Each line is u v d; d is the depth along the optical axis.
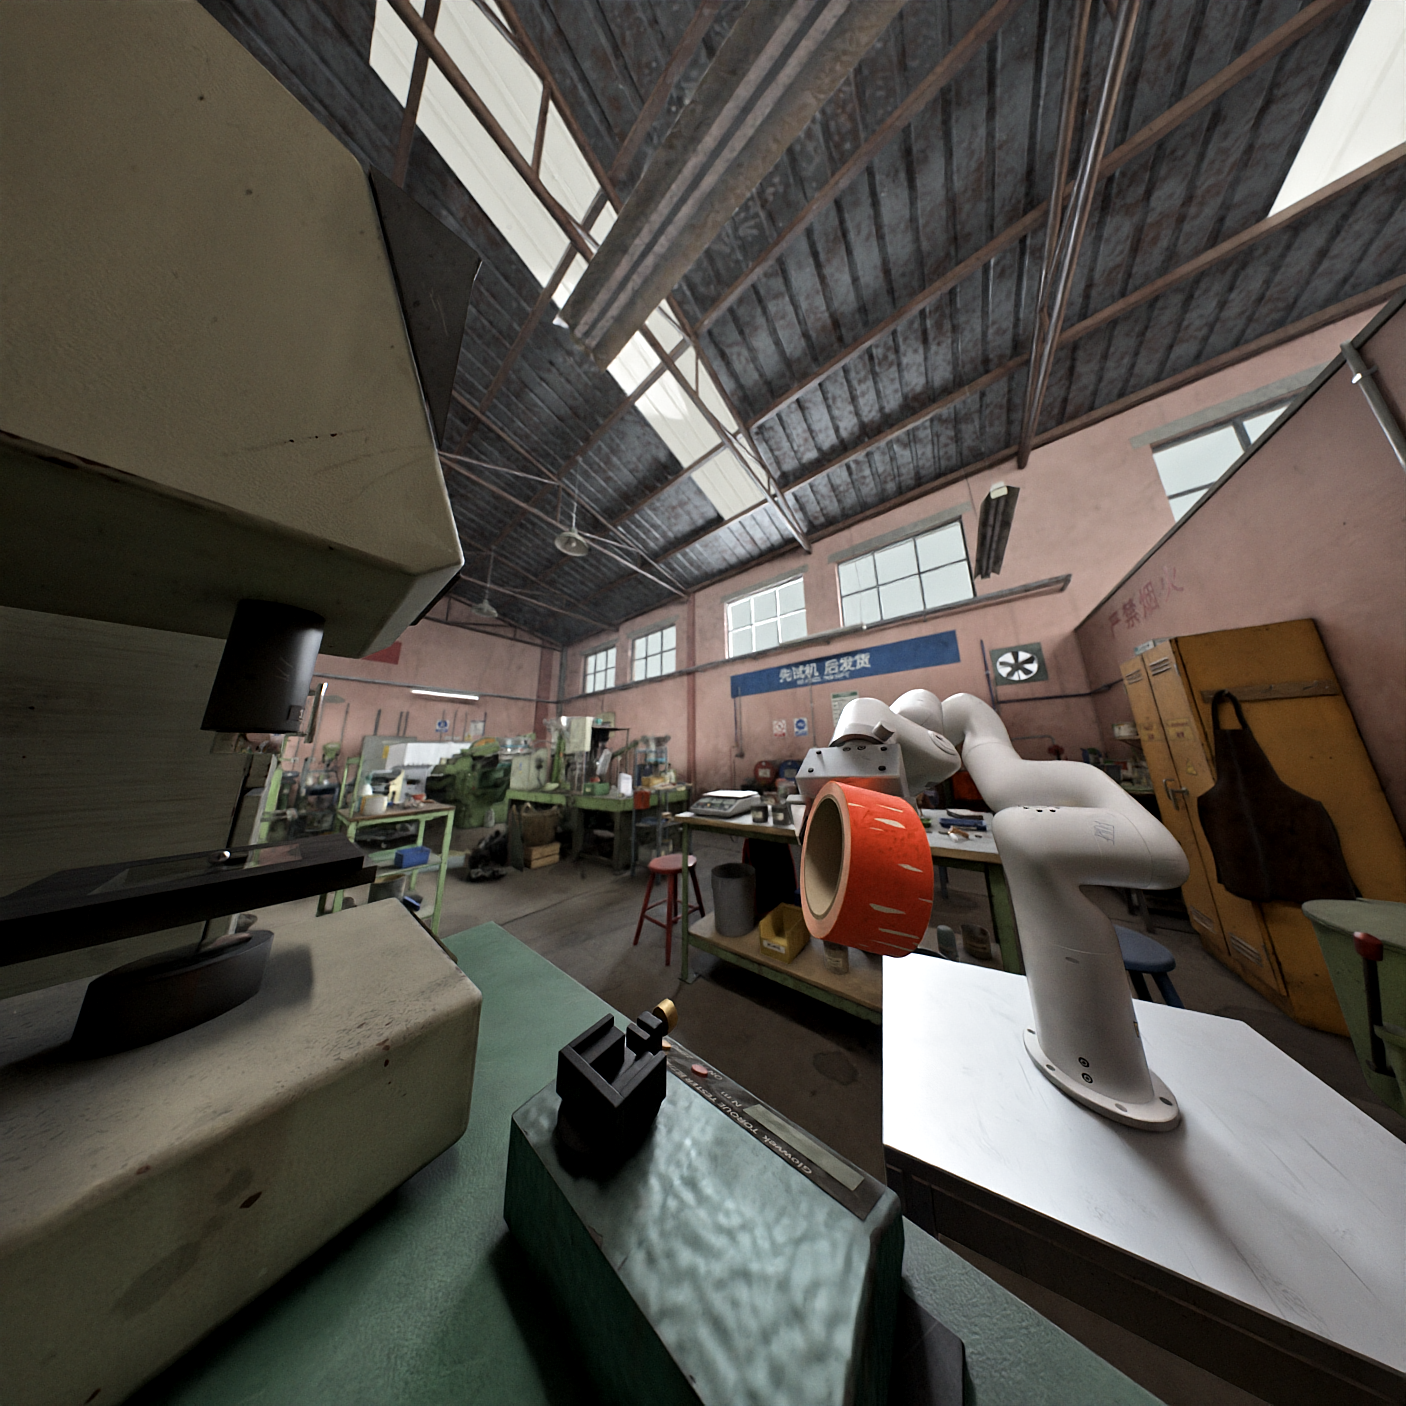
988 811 3.762
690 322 3.318
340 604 0.288
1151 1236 0.255
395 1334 0.161
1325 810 1.213
